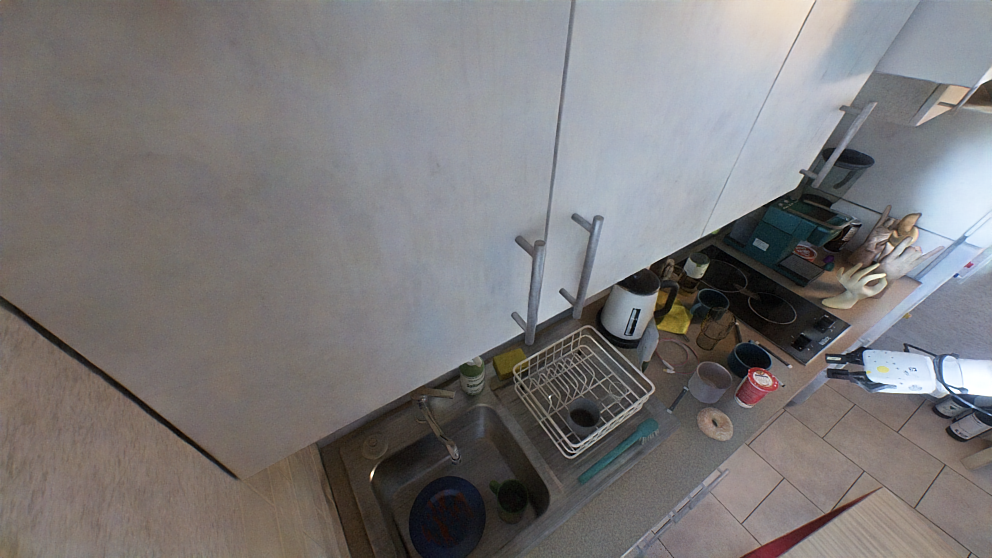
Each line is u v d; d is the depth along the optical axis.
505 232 0.418
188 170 0.230
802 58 0.552
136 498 0.259
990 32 0.610
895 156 1.384
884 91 1.145
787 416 2.017
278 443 0.413
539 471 0.937
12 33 0.172
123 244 0.234
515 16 0.284
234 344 0.314
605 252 0.565
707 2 0.385
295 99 0.238
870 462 1.861
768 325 1.278
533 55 0.311
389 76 0.260
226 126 0.227
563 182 0.422
